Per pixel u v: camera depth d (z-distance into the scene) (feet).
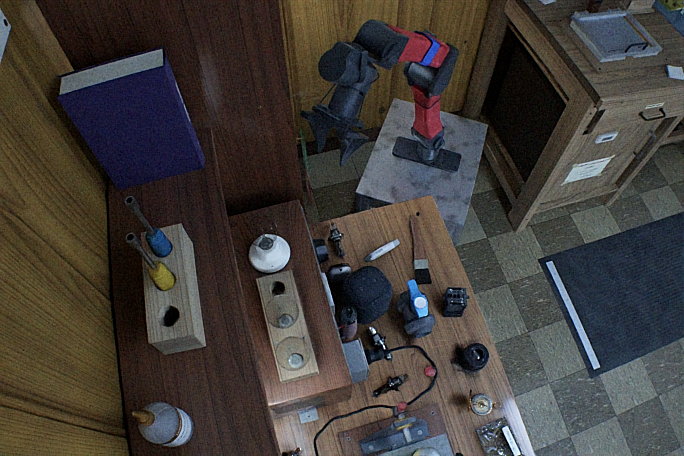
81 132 2.135
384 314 3.709
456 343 3.580
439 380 3.452
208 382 2.088
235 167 3.302
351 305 3.403
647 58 4.488
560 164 5.389
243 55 2.482
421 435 3.201
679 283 6.396
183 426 1.843
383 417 3.339
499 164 6.907
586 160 5.651
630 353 5.944
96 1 1.933
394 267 3.891
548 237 6.842
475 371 3.452
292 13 5.230
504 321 6.266
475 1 5.689
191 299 2.094
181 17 2.159
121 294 2.294
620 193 6.773
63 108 2.172
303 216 3.432
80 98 1.961
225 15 2.226
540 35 4.926
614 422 5.536
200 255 2.387
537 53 5.097
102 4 1.957
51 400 1.472
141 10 2.053
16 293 1.419
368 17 5.560
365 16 5.535
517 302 6.385
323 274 3.334
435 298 3.757
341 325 3.330
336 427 3.315
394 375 3.483
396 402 3.388
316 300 3.133
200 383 2.086
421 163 4.563
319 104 2.880
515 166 6.815
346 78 2.625
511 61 6.029
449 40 6.213
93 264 2.171
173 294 2.073
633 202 7.102
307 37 5.602
